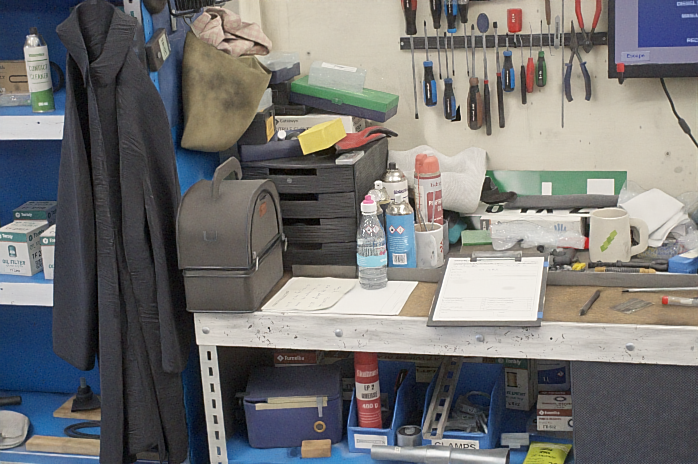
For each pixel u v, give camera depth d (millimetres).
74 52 2732
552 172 3224
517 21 3111
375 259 2866
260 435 2969
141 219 2780
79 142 2740
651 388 2630
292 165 2997
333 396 2942
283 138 3034
